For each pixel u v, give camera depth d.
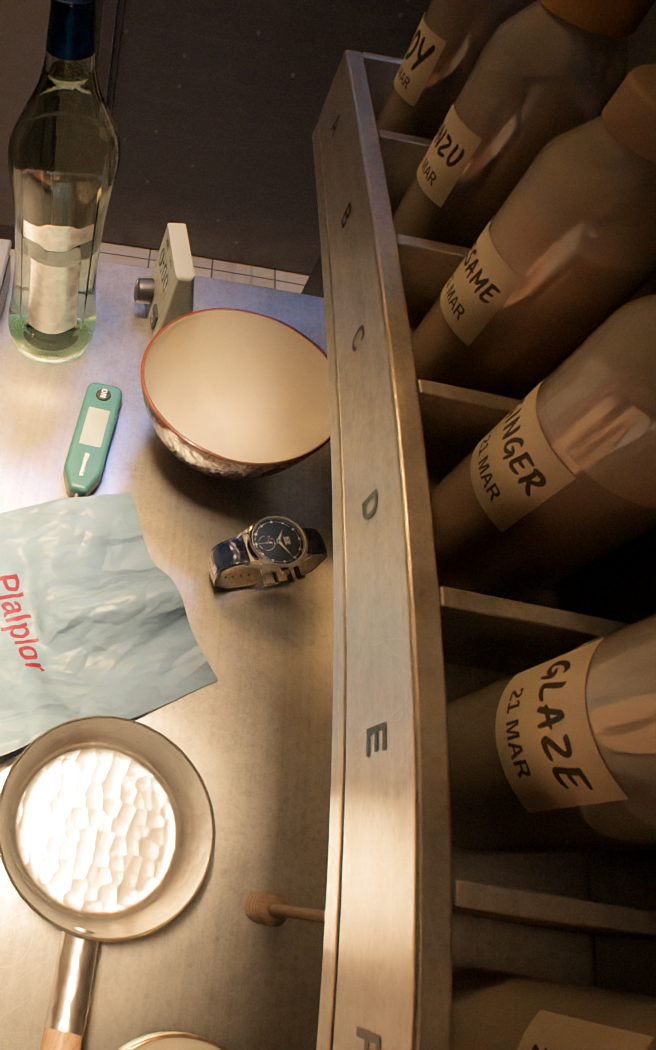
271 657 0.460
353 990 0.190
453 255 0.280
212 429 0.534
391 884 0.184
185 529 0.504
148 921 0.356
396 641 0.212
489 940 0.206
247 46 1.363
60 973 0.336
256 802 0.418
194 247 1.891
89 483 0.502
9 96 1.510
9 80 1.474
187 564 0.491
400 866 0.182
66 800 0.419
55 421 0.549
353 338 0.293
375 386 0.262
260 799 0.419
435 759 0.186
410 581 0.211
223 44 1.372
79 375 0.570
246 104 1.482
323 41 1.314
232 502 0.513
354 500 0.266
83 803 0.418
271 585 0.481
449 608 0.207
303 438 0.480
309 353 0.480
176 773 0.399
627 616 0.218
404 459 0.231
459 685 0.244
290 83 1.413
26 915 0.393
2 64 1.442
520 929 0.206
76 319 0.532
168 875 0.396
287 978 0.374
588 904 0.167
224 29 1.342
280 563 0.427
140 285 0.566
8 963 0.382
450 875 0.172
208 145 1.599
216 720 0.442
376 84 0.370
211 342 0.510
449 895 0.170
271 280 1.881
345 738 0.237
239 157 1.609
